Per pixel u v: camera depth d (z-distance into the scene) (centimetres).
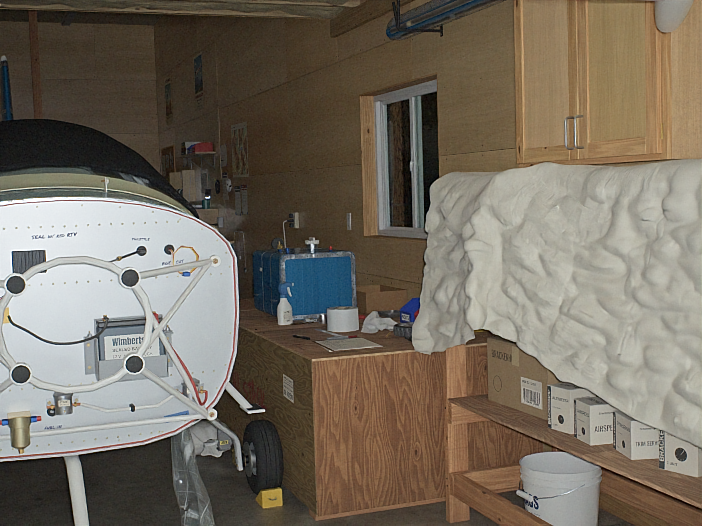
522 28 384.5
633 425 299.4
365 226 650.4
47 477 485.8
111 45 1330.6
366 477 409.0
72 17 1217.4
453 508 400.7
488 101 483.0
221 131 1012.8
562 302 295.9
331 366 400.8
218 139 1025.6
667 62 308.3
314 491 404.5
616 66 330.1
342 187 683.9
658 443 300.7
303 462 416.7
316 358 399.3
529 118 383.7
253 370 487.1
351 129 661.2
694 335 249.7
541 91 374.5
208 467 494.5
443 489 422.0
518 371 370.1
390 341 438.1
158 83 1339.7
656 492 365.0
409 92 592.9
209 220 1040.9
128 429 287.4
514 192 312.3
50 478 483.9
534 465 388.4
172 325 290.2
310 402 402.9
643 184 267.5
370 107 646.9
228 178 994.6
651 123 313.4
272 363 453.7
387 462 412.0
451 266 372.9
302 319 522.8
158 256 287.6
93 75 1324.6
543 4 369.9
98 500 446.0
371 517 410.8
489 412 369.7
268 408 464.6
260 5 626.0
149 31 1347.2
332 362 400.9
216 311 294.6
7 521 420.6
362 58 635.6
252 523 408.0
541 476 364.6
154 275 261.9
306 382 406.5
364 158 647.4
